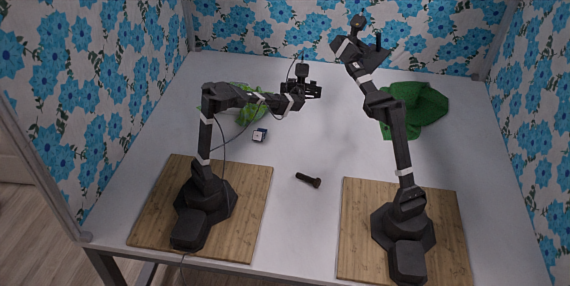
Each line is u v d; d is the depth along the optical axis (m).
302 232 1.329
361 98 1.851
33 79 1.036
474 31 1.828
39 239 2.177
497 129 1.716
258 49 2.070
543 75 1.415
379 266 1.229
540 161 1.366
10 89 0.966
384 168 1.542
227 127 1.690
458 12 1.780
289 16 1.919
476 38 1.849
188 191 1.317
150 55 1.672
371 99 1.232
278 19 1.938
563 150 1.242
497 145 1.646
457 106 1.823
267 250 1.279
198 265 1.288
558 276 1.190
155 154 1.570
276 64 2.037
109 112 1.414
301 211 1.390
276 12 1.915
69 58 1.166
